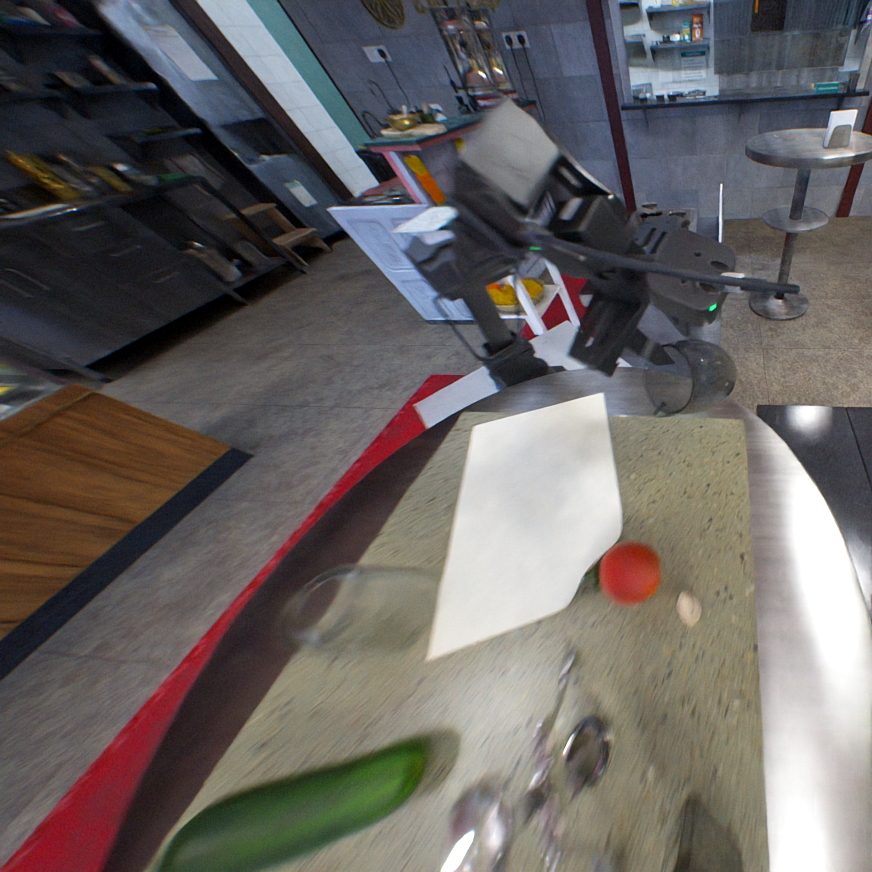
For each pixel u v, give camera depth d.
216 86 2.729
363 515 0.392
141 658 1.112
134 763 0.938
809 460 1.004
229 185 2.982
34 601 1.140
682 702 0.266
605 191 0.193
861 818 0.223
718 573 0.329
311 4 2.471
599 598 0.320
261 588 0.343
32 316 1.879
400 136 1.548
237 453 1.616
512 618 0.312
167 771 0.255
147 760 0.941
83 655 1.127
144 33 2.384
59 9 2.122
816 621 0.298
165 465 1.406
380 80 2.796
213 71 2.711
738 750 0.247
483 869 0.217
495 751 0.253
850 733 0.250
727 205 3.400
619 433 0.454
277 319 2.589
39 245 1.894
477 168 0.149
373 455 1.633
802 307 2.275
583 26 2.461
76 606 1.215
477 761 0.250
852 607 0.304
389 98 2.890
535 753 0.189
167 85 2.493
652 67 4.562
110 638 1.157
